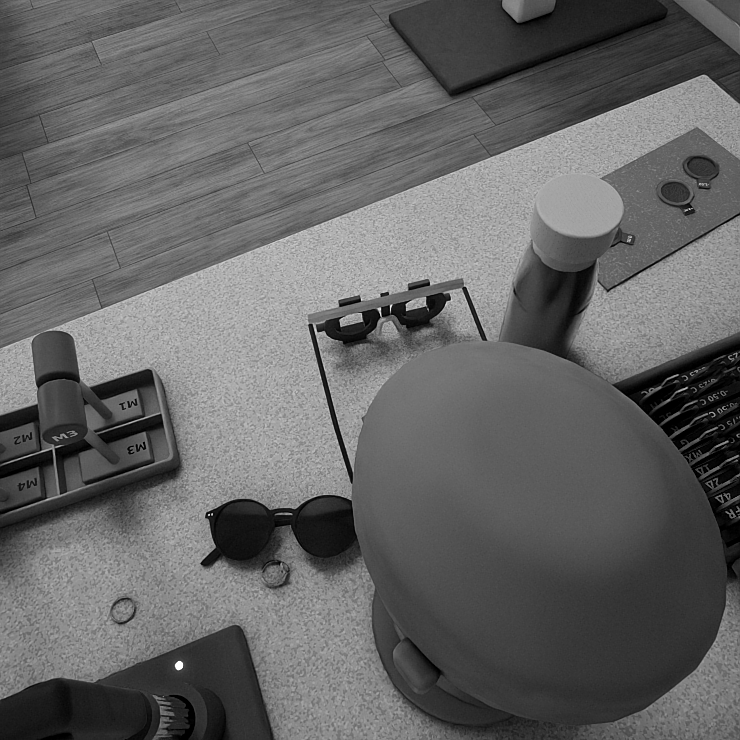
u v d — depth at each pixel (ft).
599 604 0.669
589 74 7.084
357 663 1.639
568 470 0.709
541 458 0.717
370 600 1.711
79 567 1.784
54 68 7.523
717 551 0.748
